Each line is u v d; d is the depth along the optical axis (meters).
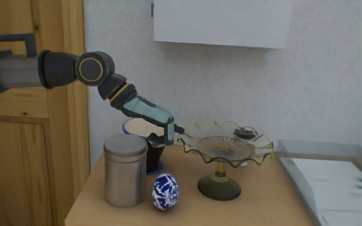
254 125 1.001
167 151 0.982
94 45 0.936
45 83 0.614
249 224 0.677
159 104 0.991
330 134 0.999
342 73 0.930
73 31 0.911
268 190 0.805
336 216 0.709
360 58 0.913
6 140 1.191
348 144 1.009
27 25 1.036
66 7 0.886
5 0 1.012
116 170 0.676
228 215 0.702
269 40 0.806
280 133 1.006
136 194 0.709
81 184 1.093
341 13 0.873
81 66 0.595
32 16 1.030
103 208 0.701
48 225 1.323
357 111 0.969
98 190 0.765
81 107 0.992
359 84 0.939
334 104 0.964
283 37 0.802
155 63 0.946
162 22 0.803
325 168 0.919
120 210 0.698
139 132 0.891
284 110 0.979
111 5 0.894
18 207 1.298
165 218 0.681
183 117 1.003
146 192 0.768
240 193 0.786
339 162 0.961
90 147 1.056
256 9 0.782
